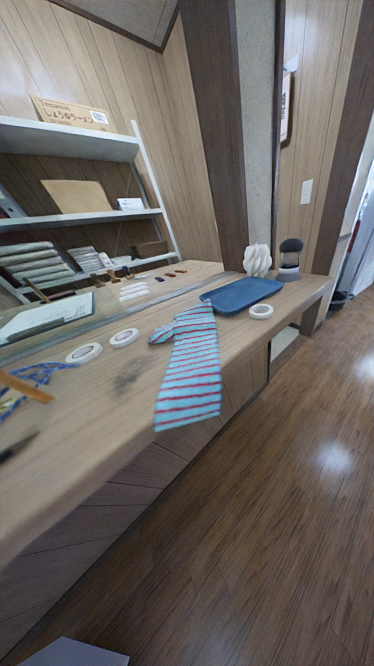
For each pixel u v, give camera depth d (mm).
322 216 949
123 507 543
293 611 469
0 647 406
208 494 714
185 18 268
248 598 497
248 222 426
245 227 415
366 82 610
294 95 813
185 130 1421
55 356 246
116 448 123
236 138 312
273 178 420
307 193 989
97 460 117
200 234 2028
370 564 517
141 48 1130
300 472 735
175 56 1145
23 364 239
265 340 237
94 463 115
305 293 316
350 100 660
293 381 1151
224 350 203
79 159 1143
